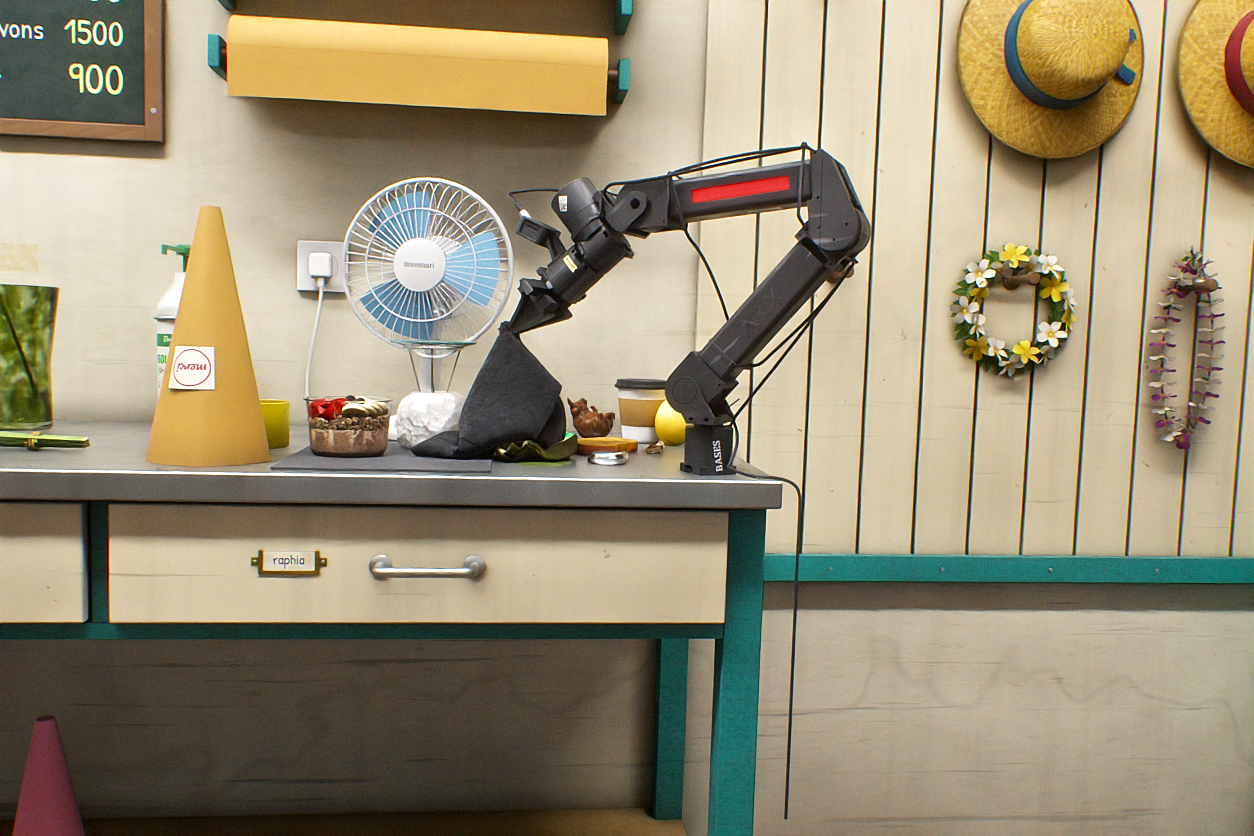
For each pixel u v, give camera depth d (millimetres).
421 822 1799
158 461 1229
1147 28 1851
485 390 1370
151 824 1762
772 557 1843
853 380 1847
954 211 1841
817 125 1802
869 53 1801
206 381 1228
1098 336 1890
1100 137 1825
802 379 1837
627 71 1672
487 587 1239
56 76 1668
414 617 1232
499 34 1632
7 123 1659
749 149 1793
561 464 1345
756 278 1819
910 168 1826
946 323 1857
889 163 1821
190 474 1176
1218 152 1853
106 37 1672
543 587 1246
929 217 1849
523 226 1371
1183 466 1929
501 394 1363
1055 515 1909
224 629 1228
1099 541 1923
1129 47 1822
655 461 1410
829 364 1840
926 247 1841
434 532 1227
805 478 1856
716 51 1772
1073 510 1912
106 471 1166
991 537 1899
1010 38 1767
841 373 1843
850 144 1811
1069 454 1902
